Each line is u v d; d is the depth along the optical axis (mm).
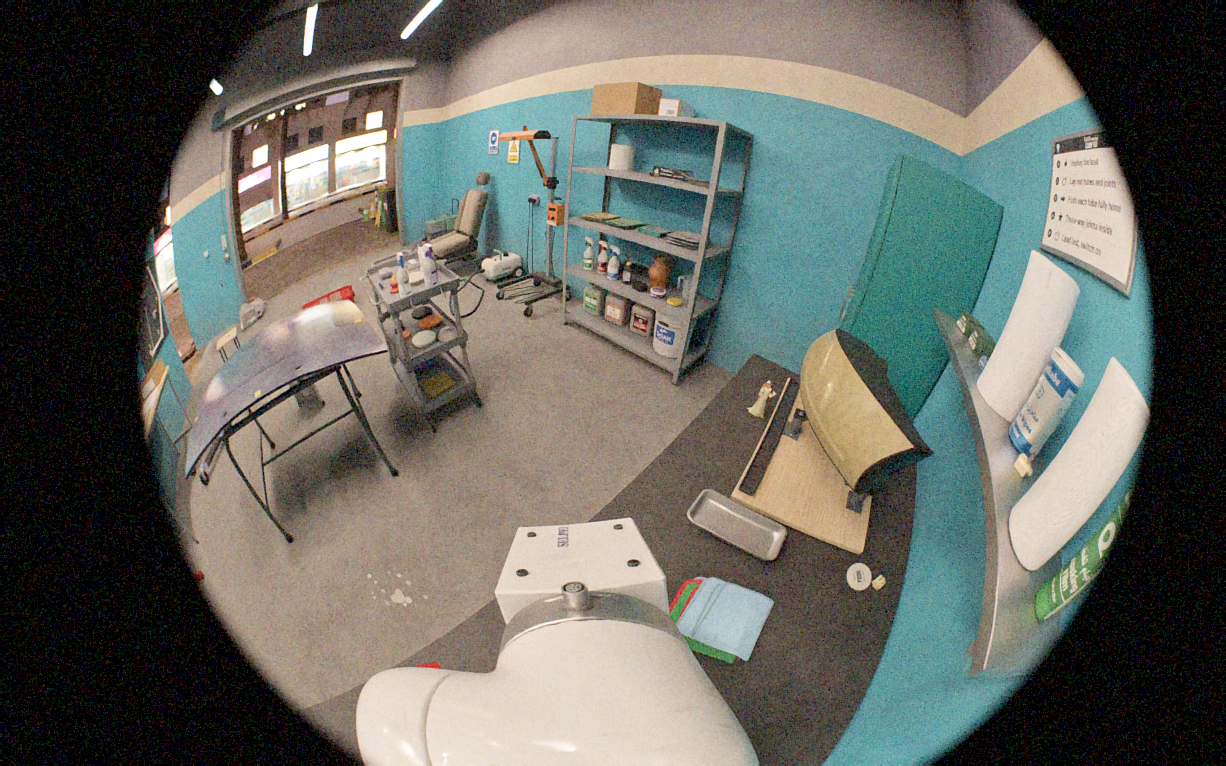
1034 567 88
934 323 900
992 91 448
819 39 1211
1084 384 152
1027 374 272
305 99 1689
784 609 482
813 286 2029
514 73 2720
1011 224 511
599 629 79
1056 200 228
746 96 1715
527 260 3768
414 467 1531
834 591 503
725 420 947
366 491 1291
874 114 1291
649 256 2736
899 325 998
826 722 227
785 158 1782
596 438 1977
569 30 2117
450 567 1126
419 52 2820
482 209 3524
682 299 2452
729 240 2257
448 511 1375
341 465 1352
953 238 746
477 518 1389
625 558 148
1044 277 220
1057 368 188
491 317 2972
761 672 365
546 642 71
